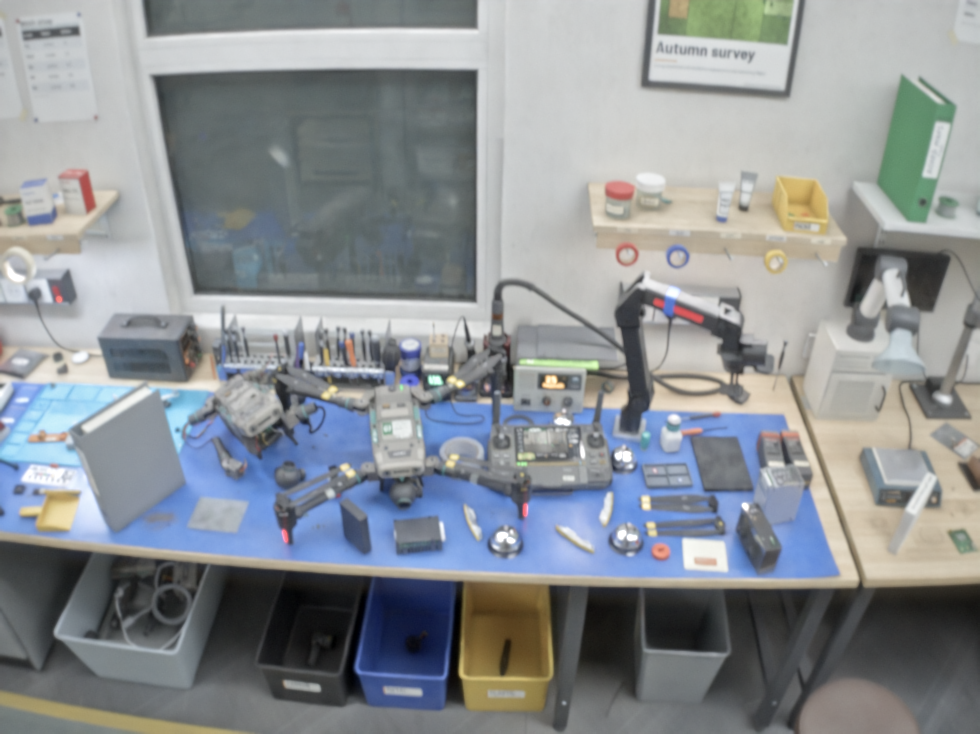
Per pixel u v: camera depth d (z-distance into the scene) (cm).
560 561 181.8
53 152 207.1
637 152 202.3
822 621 257.1
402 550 183.4
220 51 197.8
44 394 226.0
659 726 227.7
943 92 186.4
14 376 233.5
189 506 192.7
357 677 240.4
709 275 222.1
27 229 195.6
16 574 220.4
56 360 239.0
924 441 215.4
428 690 224.0
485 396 228.4
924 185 176.0
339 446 211.7
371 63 199.1
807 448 213.2
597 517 192.8
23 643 221.9
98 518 188.0
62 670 234.6
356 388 229.6
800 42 182.8
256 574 271.6
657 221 190.1
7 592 215.0
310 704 232.0
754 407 227.3
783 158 200.7
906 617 256.6
